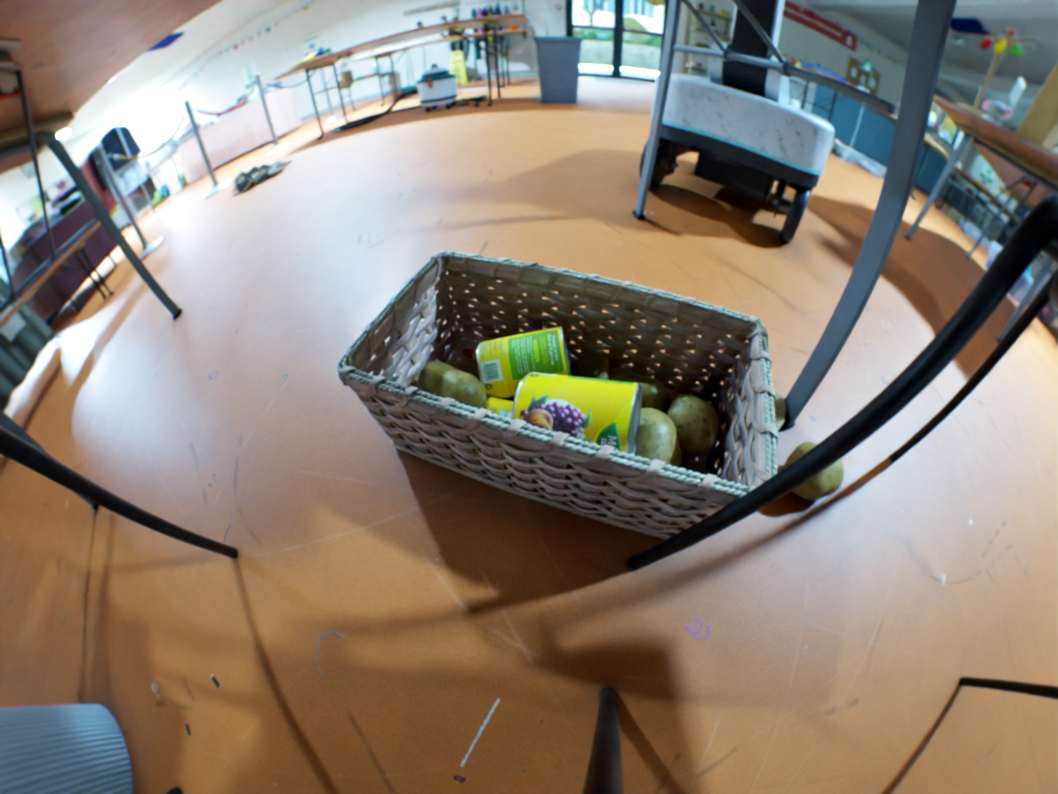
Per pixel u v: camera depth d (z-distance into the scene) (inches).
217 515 14.67
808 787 5.54
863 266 10.30
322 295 26.37
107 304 38.50
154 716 5.65
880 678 8.01
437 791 7.67
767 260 28.50
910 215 55.01
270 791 5.63
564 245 28.97
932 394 18.41
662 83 20.35
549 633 12.30
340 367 12.39
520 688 10.90
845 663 9.31
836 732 7.06
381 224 33.83
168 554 12.56
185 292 31.24
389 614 12.61
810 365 14.91
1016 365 20.69
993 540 9.59
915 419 17.14
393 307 14.43
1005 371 19.91
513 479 14.55
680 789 7.34
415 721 9.78
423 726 9.67
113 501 5.22
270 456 17.20
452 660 11.56
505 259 16.05
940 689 5.71
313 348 22.44
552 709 10.32
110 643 7.12
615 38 152.64
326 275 28.31
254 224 41.16
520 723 9.96
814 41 110.33
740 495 9.03
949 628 7.77
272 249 33.76
